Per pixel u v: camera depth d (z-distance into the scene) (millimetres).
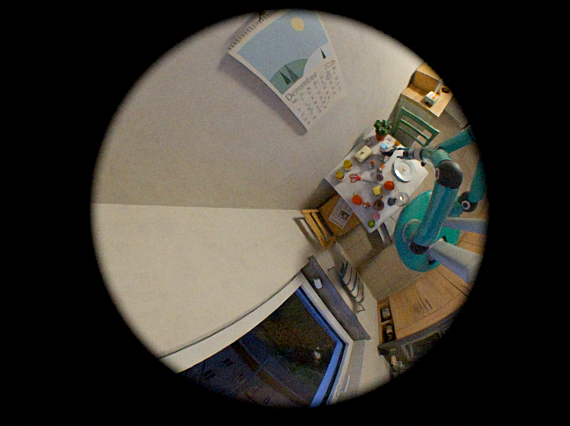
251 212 683
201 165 290
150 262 138
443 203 120
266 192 660
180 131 161
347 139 624
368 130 636
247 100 208
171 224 266
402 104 390
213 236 393
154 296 95
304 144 495
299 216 1160
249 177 486
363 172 728
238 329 240
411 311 392
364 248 1275
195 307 168
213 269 303
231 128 259
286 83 197
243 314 318
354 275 878
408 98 289
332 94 277
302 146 501
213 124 213
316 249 928
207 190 387
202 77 89
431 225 172
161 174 195
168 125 124
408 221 390
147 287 92
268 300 433
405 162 503
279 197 796
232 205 567
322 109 335
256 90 193
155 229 202
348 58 134
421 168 425
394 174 577
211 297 227
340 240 1488
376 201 668
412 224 344
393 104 427
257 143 364
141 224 159
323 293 657
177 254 231
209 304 206
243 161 396
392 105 437
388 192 615
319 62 147
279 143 419
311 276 723
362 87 270
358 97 327
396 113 536
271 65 132
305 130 420
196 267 260
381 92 307
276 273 491
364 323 524
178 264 215
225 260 364
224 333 196
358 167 749
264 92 208
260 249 536
